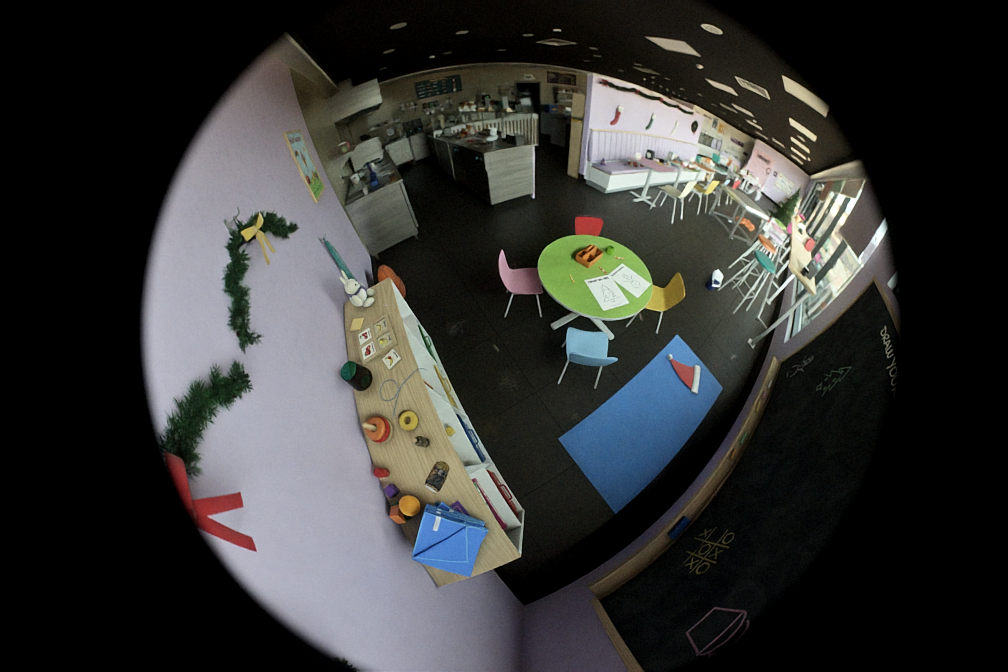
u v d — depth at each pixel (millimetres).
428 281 2308
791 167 3482
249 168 307
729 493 640
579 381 1688
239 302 294
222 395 167
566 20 962
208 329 181
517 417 1560
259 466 213
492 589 667
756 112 1592
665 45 961
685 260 2450
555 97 5509
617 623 309
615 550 910
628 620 301
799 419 516
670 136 3446
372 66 1563
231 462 139
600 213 2982
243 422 226
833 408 294
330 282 1069
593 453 1385
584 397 1619
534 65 3814
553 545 1053
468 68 3581
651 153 2698
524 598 769
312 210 992
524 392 1659
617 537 1040
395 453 724
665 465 1281
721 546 383
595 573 780
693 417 1438
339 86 1620
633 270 1594
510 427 1522
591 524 1119
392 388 870
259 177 393
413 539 541
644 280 1537
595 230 2054
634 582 524
